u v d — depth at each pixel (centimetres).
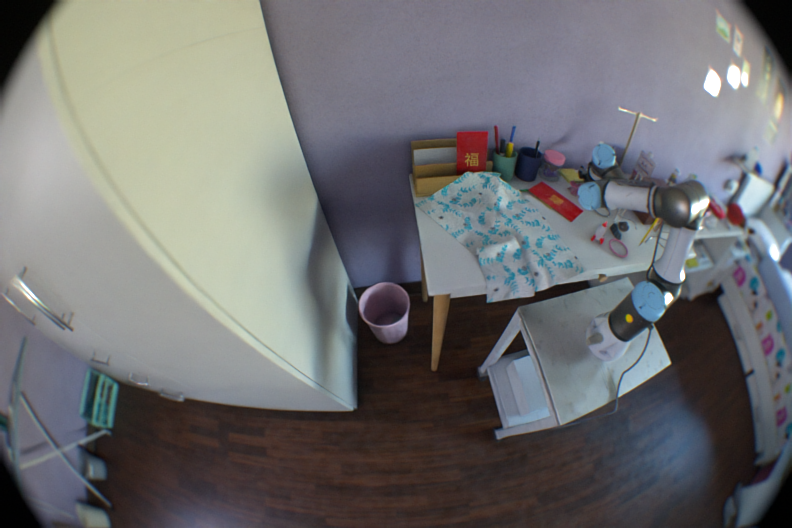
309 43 48.8
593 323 55.8
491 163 71.6
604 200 44.7
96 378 104.9
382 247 114.2
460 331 128.2
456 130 73.4
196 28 20.6
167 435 96.4
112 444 83.3
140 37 11.6
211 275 32.5
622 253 57.9
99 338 42.4
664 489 55.6
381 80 59.8
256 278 45.5
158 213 22.3
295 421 106.5
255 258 45.7
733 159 59.1
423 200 74.7
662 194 30.6
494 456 91.2
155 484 75.6
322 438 101.6
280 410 109.7
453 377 114.9
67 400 67.8
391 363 121.6
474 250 62.2
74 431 63.0
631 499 60.8
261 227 48.7
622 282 63.9
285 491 85.8
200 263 30.2
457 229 66.8
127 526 47.1
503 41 49.9
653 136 66.2
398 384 115.2
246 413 108.3
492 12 43.3
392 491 86.3
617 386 47.1
